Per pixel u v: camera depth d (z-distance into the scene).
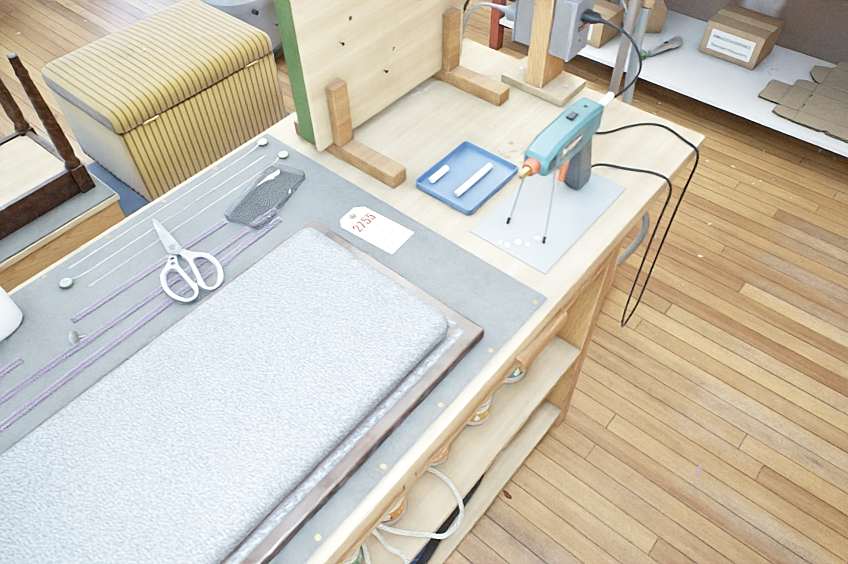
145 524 0.698
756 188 2.404
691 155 1.198
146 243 1.058
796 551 1.566
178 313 0.962
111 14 3.380
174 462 0.743
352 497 0.775
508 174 1.154
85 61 2.034
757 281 2.114
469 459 1.326
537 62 1.262
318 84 1.073
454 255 1.025
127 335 0.936
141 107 1.916
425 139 1.228
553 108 1.283
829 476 1.684
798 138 2.587
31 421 0.851
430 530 1.235
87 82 1.966
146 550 0.680
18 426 0.847
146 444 0.759
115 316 0.961
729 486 1.673
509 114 1.273
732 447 1.743
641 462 1.721
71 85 1.969
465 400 0.863
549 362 1.473
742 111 2.448
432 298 0.944
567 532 1.607
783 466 1.705
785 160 2.502
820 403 1.822
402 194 1.130
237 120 2.224
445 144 1.217
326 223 1.079
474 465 1.317
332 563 0.758
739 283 2.111
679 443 1.754
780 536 1.589
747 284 2.107
